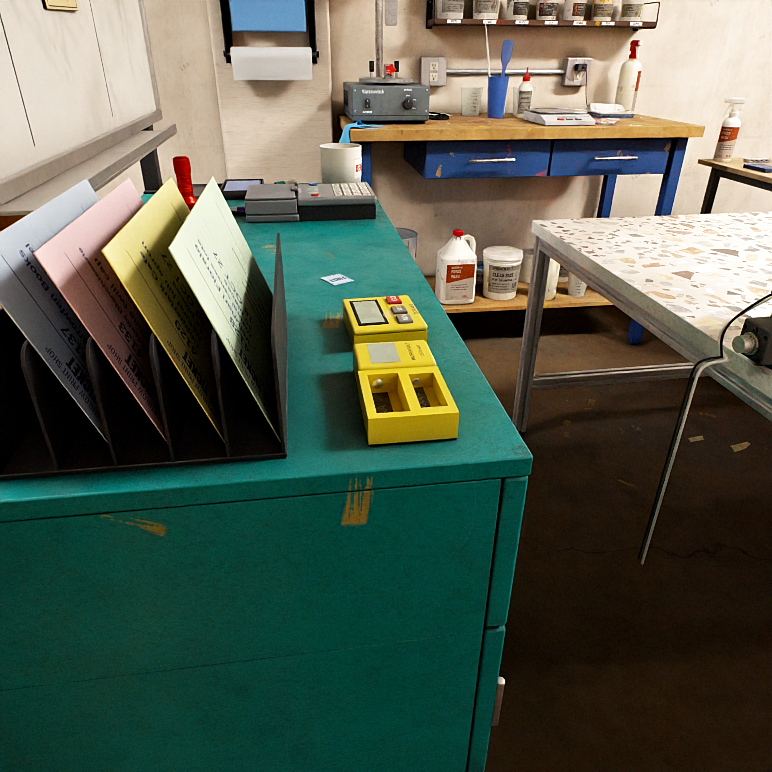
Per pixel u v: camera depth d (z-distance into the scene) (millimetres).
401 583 425
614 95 2660
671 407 2187
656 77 2649
